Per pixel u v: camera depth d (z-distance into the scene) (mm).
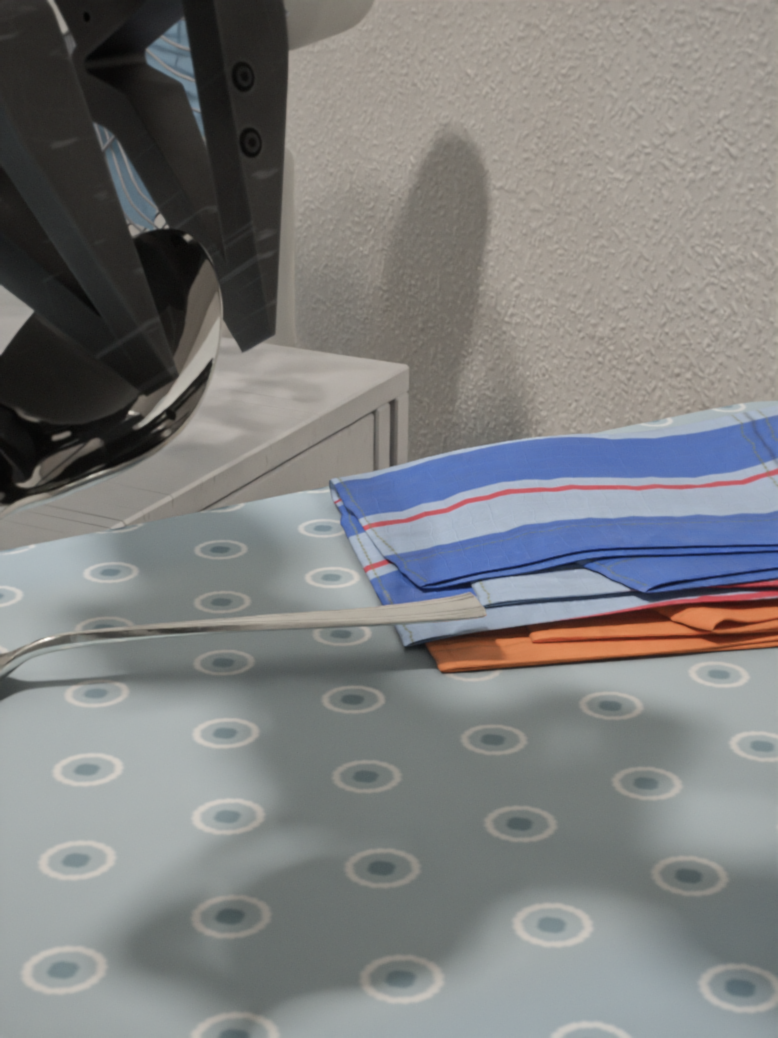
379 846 447
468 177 1438
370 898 425
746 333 1202
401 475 655
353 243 1604
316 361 1065
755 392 1205
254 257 378
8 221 357
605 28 1268
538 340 1398
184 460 898
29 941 407
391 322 1573
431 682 532
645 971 400
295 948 406
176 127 394
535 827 456
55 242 346
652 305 1277
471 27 1400
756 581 573
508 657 543
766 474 641
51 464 361
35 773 478
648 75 1239
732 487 637
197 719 508
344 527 634
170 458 901
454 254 1474
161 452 909
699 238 1224
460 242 1463
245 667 540
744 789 476
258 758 488
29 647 521
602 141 1292
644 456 659
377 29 1511
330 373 1042
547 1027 381
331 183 1617
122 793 469
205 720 508
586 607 563
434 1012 385
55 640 521
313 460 977
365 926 415
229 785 474
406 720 509
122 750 491
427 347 1532
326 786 474
